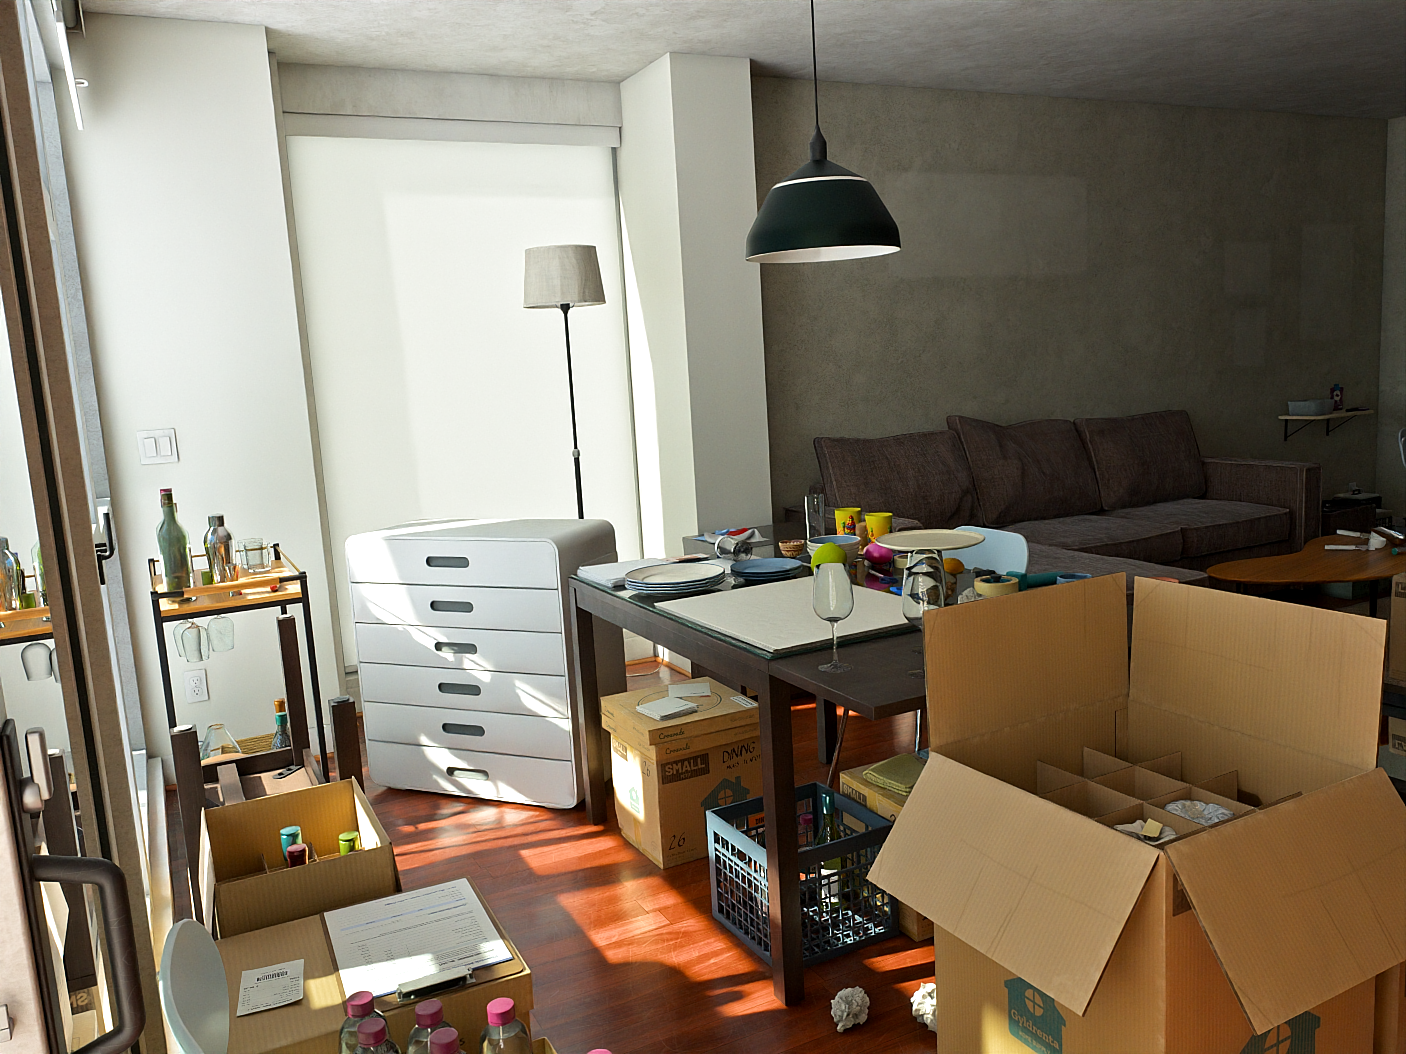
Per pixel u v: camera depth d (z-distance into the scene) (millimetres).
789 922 2342
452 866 3140
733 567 3057
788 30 4198
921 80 5113
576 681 3329
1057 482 5429
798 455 5163
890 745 3889
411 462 4671
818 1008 2355
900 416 5404
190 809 2050
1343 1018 1647
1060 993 1423
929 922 2602
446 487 4751
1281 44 4852
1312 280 6683
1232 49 4887
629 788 3177
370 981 1466
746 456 4751
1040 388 5794
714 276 4589
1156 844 1592
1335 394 6796
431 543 3511
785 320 5053
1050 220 5701
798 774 3672
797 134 4976
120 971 701
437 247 4628
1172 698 1944
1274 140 6398
